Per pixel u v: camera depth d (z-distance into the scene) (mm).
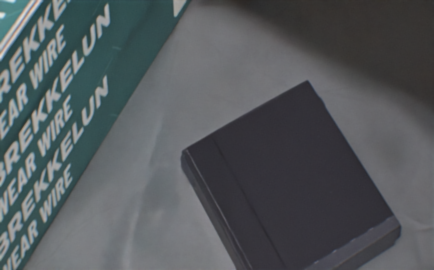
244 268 340
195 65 390
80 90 345
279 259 341
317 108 371
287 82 386
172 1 391
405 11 401
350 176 357
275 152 362
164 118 379
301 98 373
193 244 353
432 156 368
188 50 394
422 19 399
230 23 400
